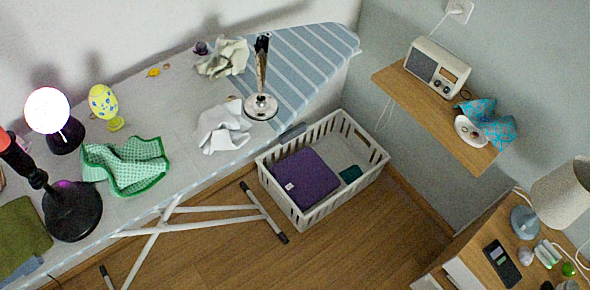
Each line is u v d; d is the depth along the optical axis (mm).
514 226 925
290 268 1430
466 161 887
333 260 1451
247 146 707
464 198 1316
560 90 760
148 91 792
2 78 633
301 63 850
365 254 1465
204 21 905
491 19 849
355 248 1481
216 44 820
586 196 658
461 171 1264
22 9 565
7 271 520
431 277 1115
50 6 604
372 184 1660
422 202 1566
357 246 1486
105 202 629
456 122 951
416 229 1528
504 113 969
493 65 923
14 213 578
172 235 1500
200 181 674
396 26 1188
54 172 663
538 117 863
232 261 1443
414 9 1075
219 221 1252
